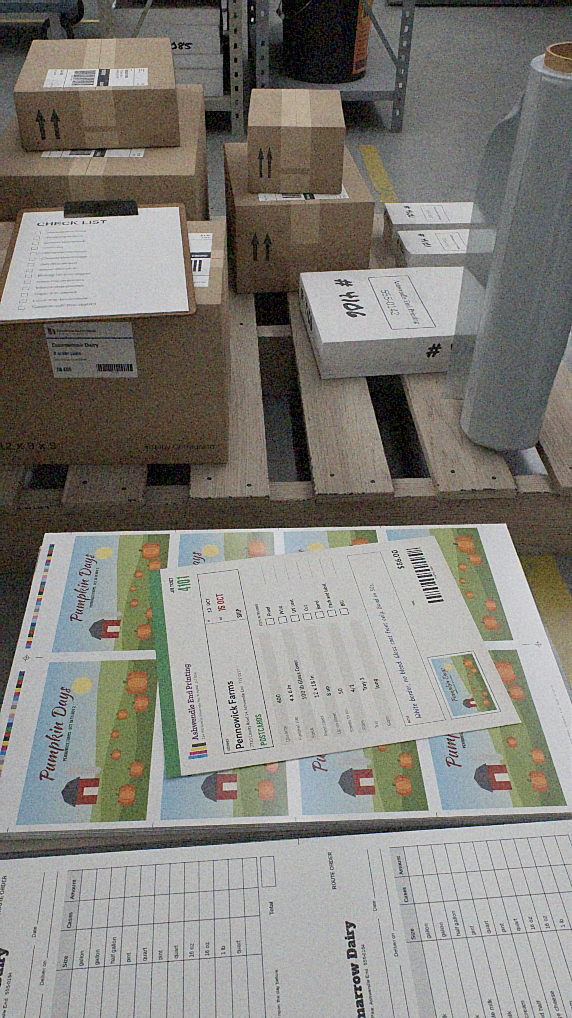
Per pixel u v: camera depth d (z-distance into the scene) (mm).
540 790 602
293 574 760
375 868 545
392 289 1339
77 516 1065
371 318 1265
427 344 1233
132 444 1067
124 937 510
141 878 538
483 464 1101
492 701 658
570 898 532
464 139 2524
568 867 547
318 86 2510
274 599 736
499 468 1095
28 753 618
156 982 491
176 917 520
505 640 706
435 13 3882
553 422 1176
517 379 1031
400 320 1262
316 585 750
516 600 741
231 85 2421
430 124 2629
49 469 1300
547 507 1107
